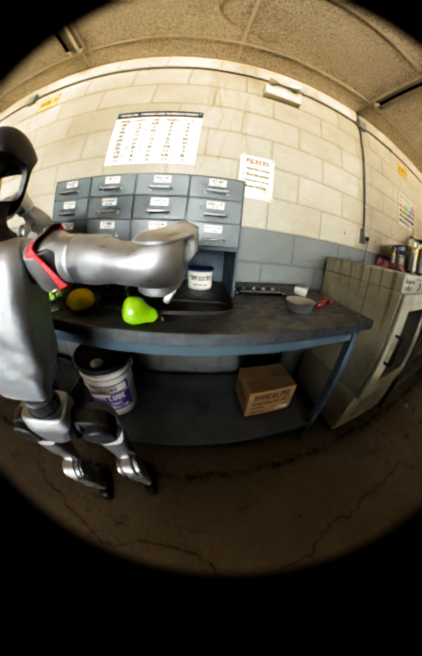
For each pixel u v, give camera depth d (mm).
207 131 788
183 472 509
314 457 594
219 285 891
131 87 577
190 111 727
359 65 361
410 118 562
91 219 532
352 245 1147
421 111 405
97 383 545
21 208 207
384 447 493
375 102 616
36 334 151
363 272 769
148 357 1036
